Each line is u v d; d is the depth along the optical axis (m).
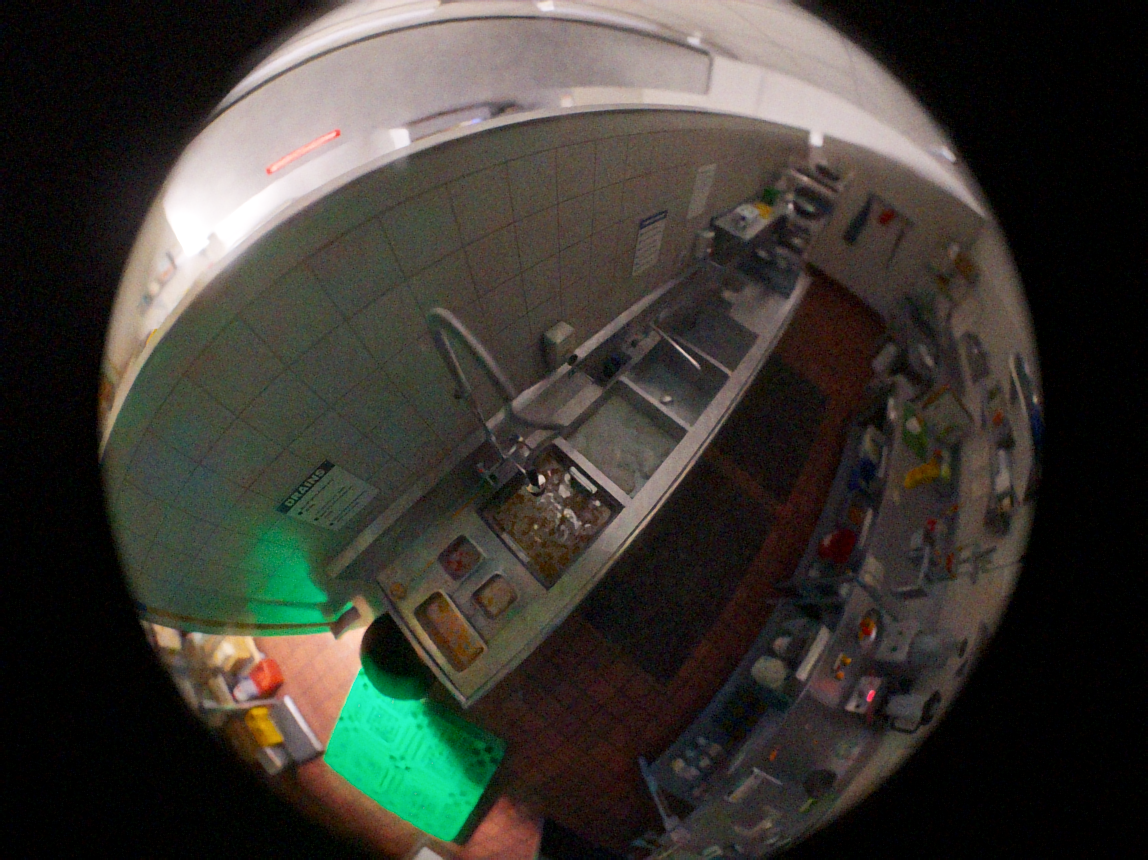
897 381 1.804
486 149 0.472
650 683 1.556
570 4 0.800
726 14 0.593
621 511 1.279
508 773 1.235
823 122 2.024
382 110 1.103
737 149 1.135
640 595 1.832
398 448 0.852
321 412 0.572
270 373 0.425
